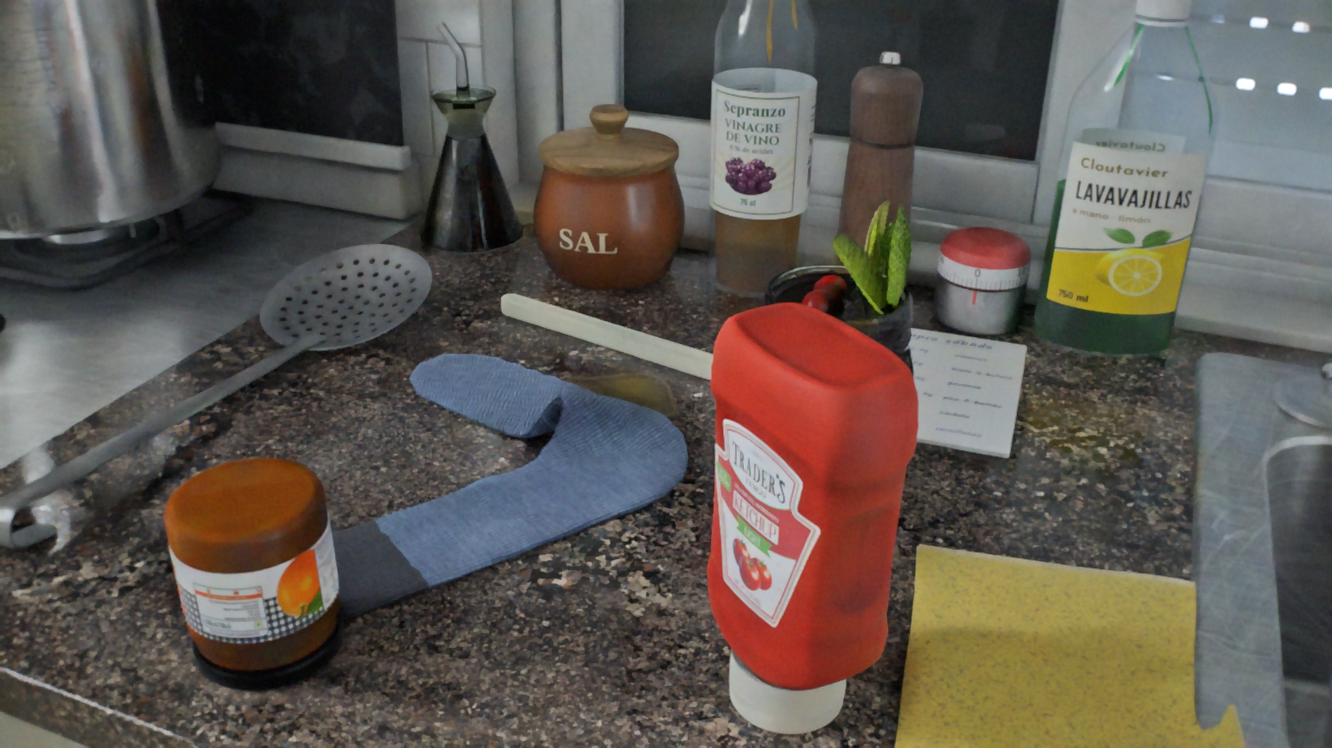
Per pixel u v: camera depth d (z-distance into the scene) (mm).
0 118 828
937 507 631
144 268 934
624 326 825
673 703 498
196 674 509
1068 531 612
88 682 502
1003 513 627
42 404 738
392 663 518
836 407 396
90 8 824
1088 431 704
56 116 839
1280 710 492
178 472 652
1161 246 750
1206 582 568
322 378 752
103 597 554
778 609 450
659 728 485
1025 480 656
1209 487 643
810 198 969
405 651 525
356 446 679
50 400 742
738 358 430
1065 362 785
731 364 435
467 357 772
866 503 416
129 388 758
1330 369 717
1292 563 728
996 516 624
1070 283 777
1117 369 777
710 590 495
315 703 495
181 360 772
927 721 485
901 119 791
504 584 568
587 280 872
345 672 512
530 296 869
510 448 679
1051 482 654
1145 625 540
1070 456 679
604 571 579
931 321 839
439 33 976
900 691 506
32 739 602
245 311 864
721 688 507
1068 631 538
